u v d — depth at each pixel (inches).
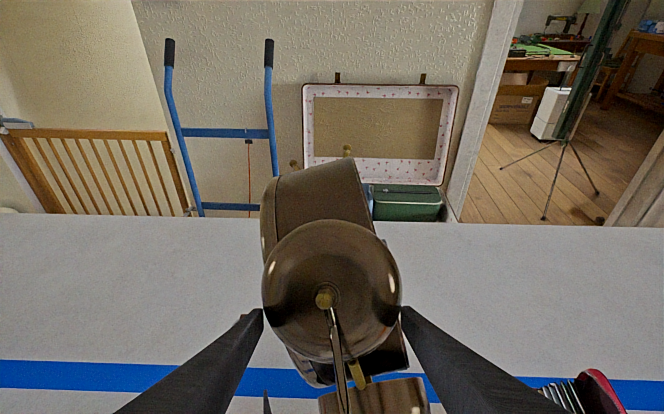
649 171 54.69
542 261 24.51
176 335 19.33
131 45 93.81
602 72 182.63
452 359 2.72
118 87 89.09
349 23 42.80
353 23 42.77
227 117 51.41
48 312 20.74
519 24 172.06
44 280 23.03
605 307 20.95
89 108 79.29
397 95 47.07
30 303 21.34
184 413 2.07
